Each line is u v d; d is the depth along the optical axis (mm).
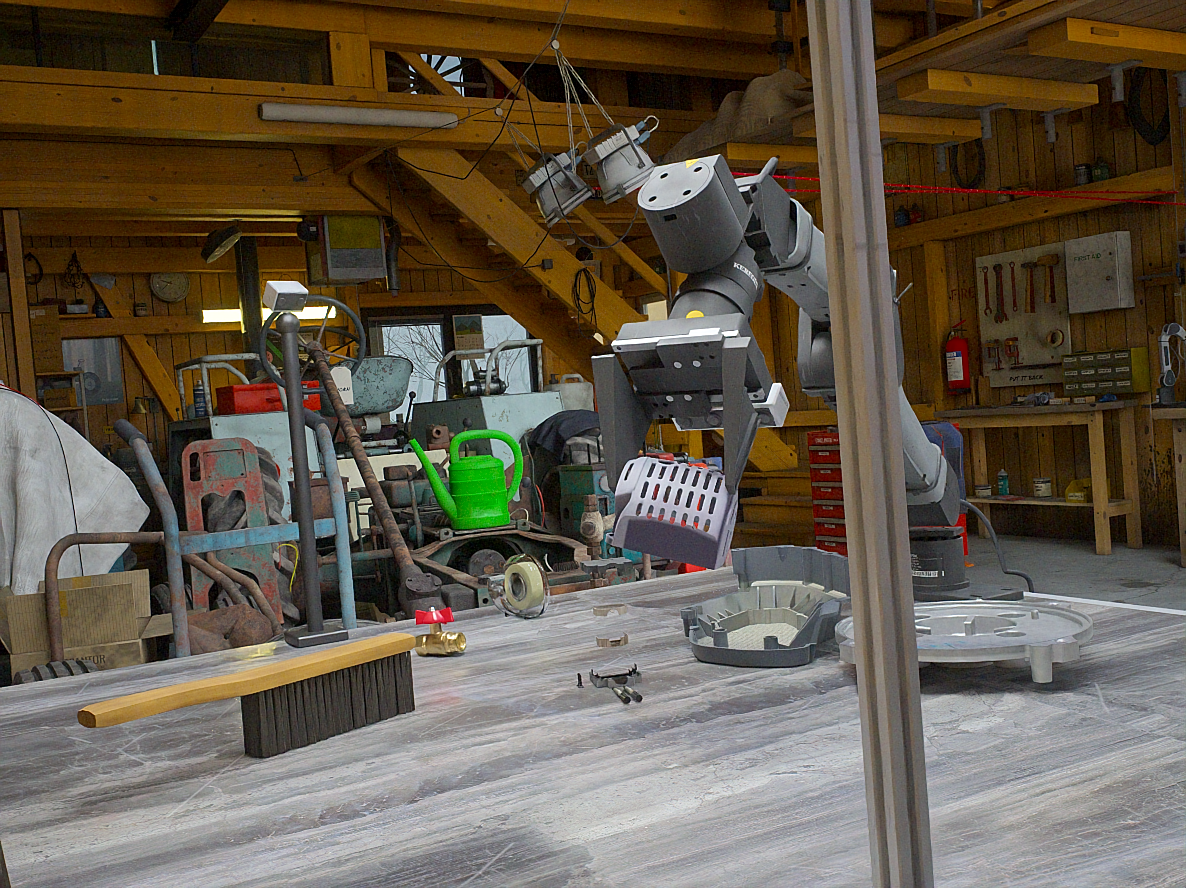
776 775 792
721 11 7911
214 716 1088
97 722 834
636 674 1094
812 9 527
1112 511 7276
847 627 1083
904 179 8987
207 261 8908
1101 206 7559
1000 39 5206
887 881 541
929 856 537
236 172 8151
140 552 9499
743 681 1057
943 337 8705
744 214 926
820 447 7012
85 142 7674
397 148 7739
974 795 724
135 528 3788
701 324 873
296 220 9201
